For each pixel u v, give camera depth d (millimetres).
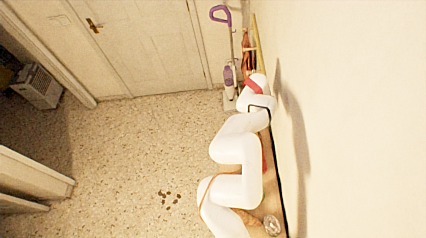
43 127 2883
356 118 343
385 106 274
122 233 2083
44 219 2266
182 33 2126
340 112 395
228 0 1864
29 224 2264
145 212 2148
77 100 3031
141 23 2033
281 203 1145
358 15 314
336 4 374
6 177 1802
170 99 2792
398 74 248
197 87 2763
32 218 2291
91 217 2203
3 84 3156
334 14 384
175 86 2744
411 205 247
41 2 1864
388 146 275
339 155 415
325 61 440
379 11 270
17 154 1825
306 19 526
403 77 241
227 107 2560
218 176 644
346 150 386
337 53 386
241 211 1033
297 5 584
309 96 555
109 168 2443
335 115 417
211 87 2741
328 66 428
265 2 1072
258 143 623
